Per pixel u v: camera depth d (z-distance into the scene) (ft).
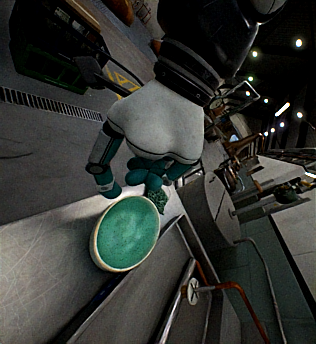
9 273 0.418
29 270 0.454
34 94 2.740
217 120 9.420
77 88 3.590
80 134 3.219
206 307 1.029
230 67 0.282
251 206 2.399
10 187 1.855
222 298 1.073
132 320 0.612
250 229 2.916
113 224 0.738
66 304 0.484
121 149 4.179
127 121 0.255
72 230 0.609
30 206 1.934
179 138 0.298
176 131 0.292
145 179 0.449
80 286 0.539
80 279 0.550
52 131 2.703
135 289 0.689
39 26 2.240
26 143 2.248
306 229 2.120
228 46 0.243
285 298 1.400
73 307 0.495
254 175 9.666
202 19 0.194
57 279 0.497
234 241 1.958
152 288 0.765
